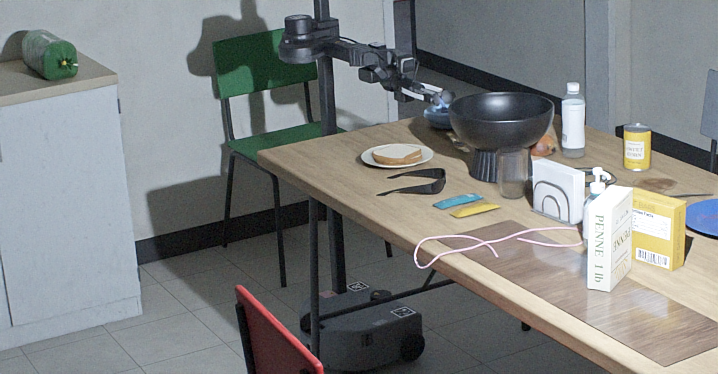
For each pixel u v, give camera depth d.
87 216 4.372
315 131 4.989
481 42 7.051
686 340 2.538
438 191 3.409
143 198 4.961
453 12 7.230
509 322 4.390
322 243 5.143
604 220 2.726
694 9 5.528
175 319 4.545
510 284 2.849
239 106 5.058
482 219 3.223
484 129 3.361
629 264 2.866
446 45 7.368
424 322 4.427
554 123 3.938
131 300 4.559
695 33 5.557
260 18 4.999
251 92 4.954
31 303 4.352
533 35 6.619
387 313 4.133
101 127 4.311
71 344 4.389
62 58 4.192
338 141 3.876
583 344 2.583
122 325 4.517
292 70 5.028
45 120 4.205
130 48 4.770
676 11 5.633
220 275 4.894
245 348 2.729
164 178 4.983
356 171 3.612
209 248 5.152
